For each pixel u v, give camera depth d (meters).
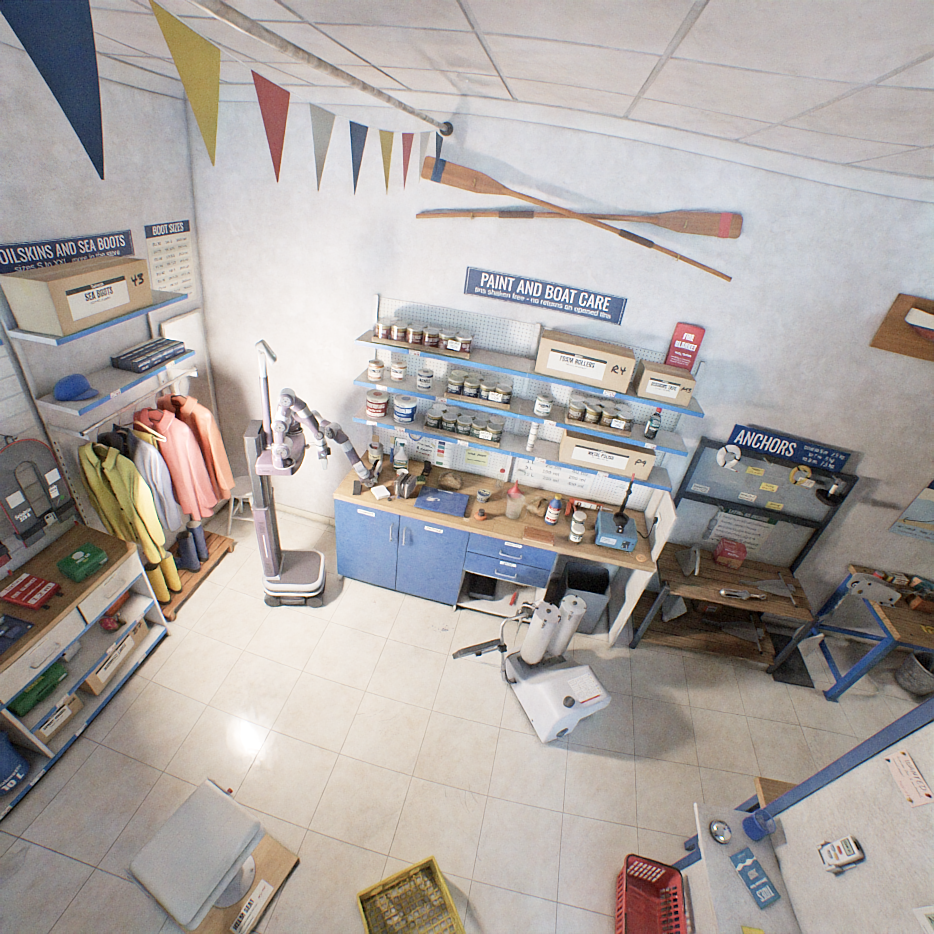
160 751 2.316
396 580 3.460
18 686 1.841
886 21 0.816
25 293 1.805
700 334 2.621
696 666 3.290
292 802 2.228
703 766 2.618
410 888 1.962
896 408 2.559
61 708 2.196
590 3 0.927
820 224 2.176
